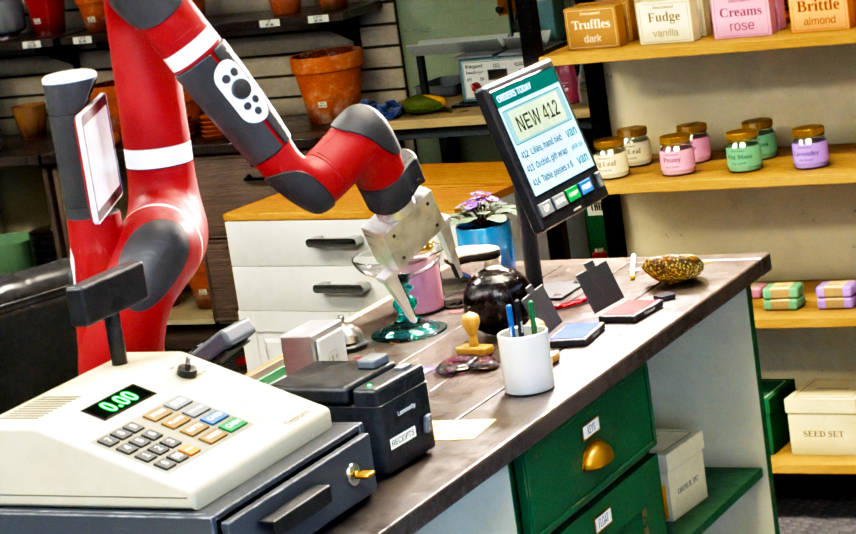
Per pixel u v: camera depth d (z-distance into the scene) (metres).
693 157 5.963
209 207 8.519
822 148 5.787
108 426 3.345
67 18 9.171
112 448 3.285
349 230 6.566
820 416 5.955
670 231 6.341
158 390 3.478
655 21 5.887
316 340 3.944
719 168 5.976
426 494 3.526
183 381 3.520
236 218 6.772
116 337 3.573
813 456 5.978
